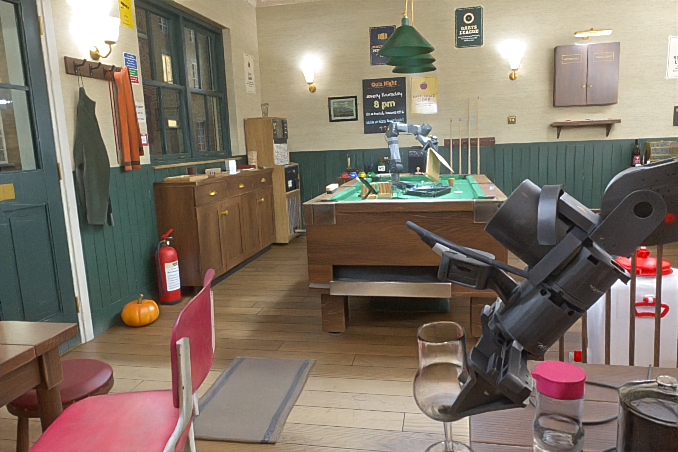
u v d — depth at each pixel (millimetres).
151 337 3096
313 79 5784
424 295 2685
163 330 3207
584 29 5256
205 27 4872
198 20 4701
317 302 3637
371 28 5678
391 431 1994
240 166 5118
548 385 628
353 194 3477
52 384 1211
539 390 642
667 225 383
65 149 2897
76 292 2996
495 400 459
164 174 3957
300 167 6123
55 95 2824
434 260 2677
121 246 3421
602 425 722
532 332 447
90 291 3117
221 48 5193
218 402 2263
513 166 5631
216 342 2975
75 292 2988
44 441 951
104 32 3074
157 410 1049
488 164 5681
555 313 436
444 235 2644
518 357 438
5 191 2510
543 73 5407
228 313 3481
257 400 2269
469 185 3738
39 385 1199
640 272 2222
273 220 5453
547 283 439
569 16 5263
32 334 1185
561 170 5538
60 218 2878
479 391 464
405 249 2698
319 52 5841
